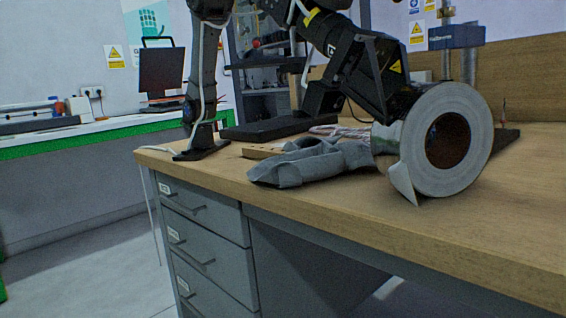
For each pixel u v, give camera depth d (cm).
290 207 49.9
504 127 75.2
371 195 45.6
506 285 29.0
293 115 114.4
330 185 51.5
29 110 225.8
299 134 98.9
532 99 79.9
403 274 41.2
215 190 67.0
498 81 84.4
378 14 446.1
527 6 326.2
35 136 192.3
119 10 283.2
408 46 425.1
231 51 357.7
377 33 45.3
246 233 69.5
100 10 273.9
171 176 91.6
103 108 282.7
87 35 269.6
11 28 238.8
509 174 47.4
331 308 90.8
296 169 49.8
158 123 239.2
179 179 87.7
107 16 277.7
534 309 30.9
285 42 580.0
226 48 354.3
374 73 39.9
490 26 352.9
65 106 242.2
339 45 42.4
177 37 318.5
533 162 51.3
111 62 282.9
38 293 196.9
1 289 189.6
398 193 45.2
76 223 277.2
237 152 83.3
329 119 108.1
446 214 37.4
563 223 32.6
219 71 351.7
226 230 73.9
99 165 285.1
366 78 41.8
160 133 317.1
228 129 103.7
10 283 211.7
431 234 33.7
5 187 245.2
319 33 46.6
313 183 53.4
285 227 57.7
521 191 41.2
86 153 277.6
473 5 360.4
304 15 48.3
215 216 76.4
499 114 85.9
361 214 40.1
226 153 83.6
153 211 312.2
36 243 260.3
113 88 286.3
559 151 55.3
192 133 82.9
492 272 29.7
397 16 427.1
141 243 248.1
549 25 317.1
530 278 27.5
